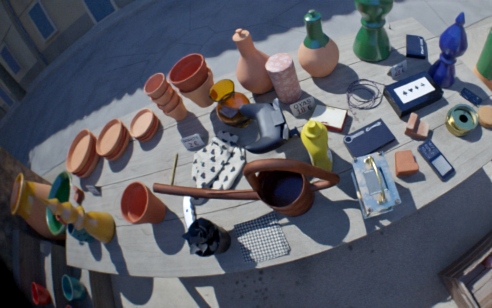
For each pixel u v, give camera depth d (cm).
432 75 70.2
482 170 117.5
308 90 75.1
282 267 95.3
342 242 42.9
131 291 67.6
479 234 90.6
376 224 44.9
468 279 73.0
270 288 86.3
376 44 76.4
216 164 57.7
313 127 43.4
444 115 62.4
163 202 50.4
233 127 67.8
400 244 98.3
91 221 34.2
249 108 57.2
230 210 49.7
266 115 56.0
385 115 65.3
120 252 36.3
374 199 39.2
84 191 49.1
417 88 65.8
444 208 107.4
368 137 59.0
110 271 30.3
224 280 88.0
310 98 67.7
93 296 41.0
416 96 63.8
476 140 54.9
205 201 51.3
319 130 44.9
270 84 72.0
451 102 65.1
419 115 63.7
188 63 64.3
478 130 56.9
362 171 43.5
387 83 73.5
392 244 99.1
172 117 68.0
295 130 62.4
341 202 49.8
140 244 39.9
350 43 89.5
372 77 76.0
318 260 97.5
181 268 37.2
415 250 94.1
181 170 58.0
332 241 43.3
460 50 57.1
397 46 85.6
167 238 42.7
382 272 88.7
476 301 61.5
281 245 42.7
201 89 60.3
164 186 38.8
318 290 85.1
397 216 45.5
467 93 66.2
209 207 50.1
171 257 38.9
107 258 33.2
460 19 53.2
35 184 55.6
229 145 61.1
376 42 76.1
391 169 53.9
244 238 44.1
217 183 54.5
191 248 34.8
